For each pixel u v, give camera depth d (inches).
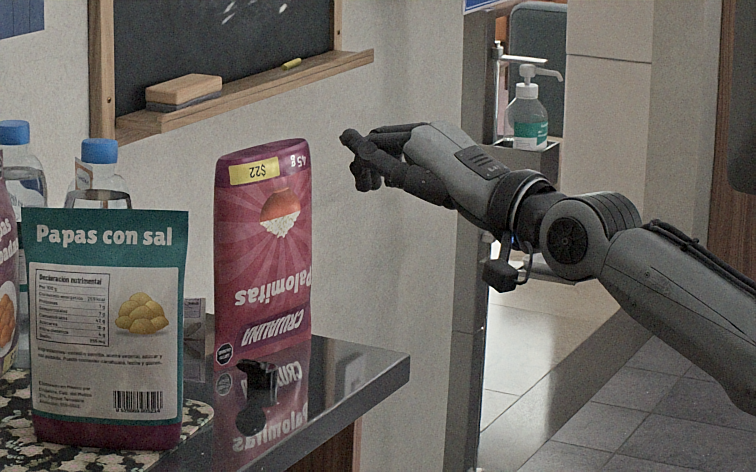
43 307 52.56
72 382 52.76
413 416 110.76
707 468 128.06
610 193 49.35
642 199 181.60
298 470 64.71
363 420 104.10
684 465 129.04
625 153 181.89
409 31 102.27
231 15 83.64
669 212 169.40
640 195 181.67
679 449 132.28
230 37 83.82
